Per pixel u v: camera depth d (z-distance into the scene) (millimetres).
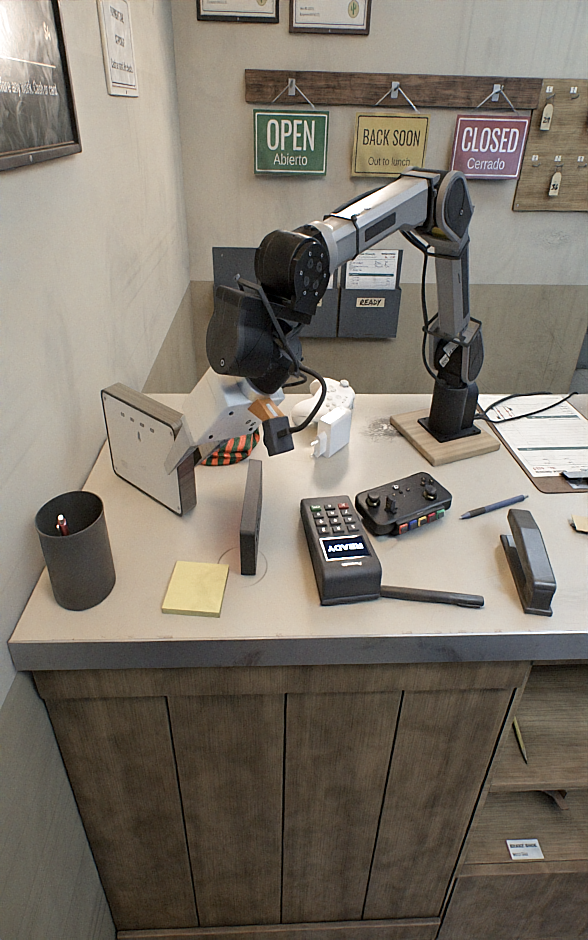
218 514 771
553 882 970
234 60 1689
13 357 605
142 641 587
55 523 630
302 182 1864
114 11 993
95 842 840
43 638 585
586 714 906
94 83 894
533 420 1021
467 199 674
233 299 496
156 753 736
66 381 765
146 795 784
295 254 512
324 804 815
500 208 1931
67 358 769
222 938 999
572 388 3571
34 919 654
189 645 593
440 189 640
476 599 631
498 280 2055
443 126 1800
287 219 1919
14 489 606
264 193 1876
